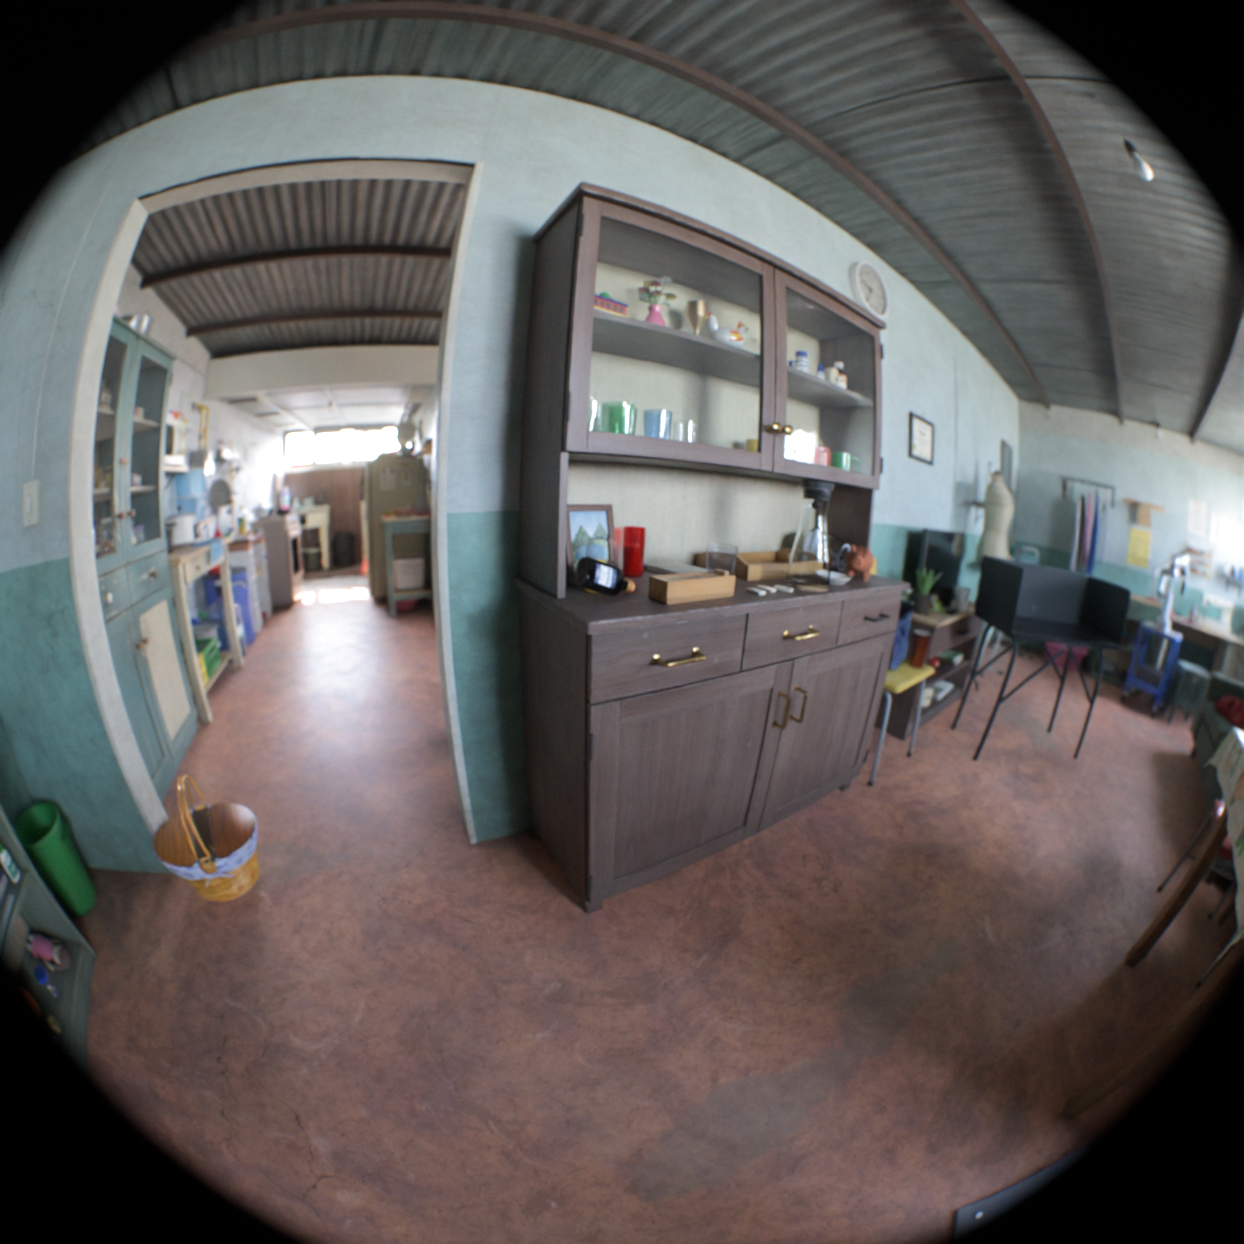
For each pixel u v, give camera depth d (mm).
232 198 801
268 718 1847
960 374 2293
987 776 1594
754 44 485
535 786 1287
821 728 1358
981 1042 472
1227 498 1193
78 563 556
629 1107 519
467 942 935
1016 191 686
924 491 2209
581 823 1001
